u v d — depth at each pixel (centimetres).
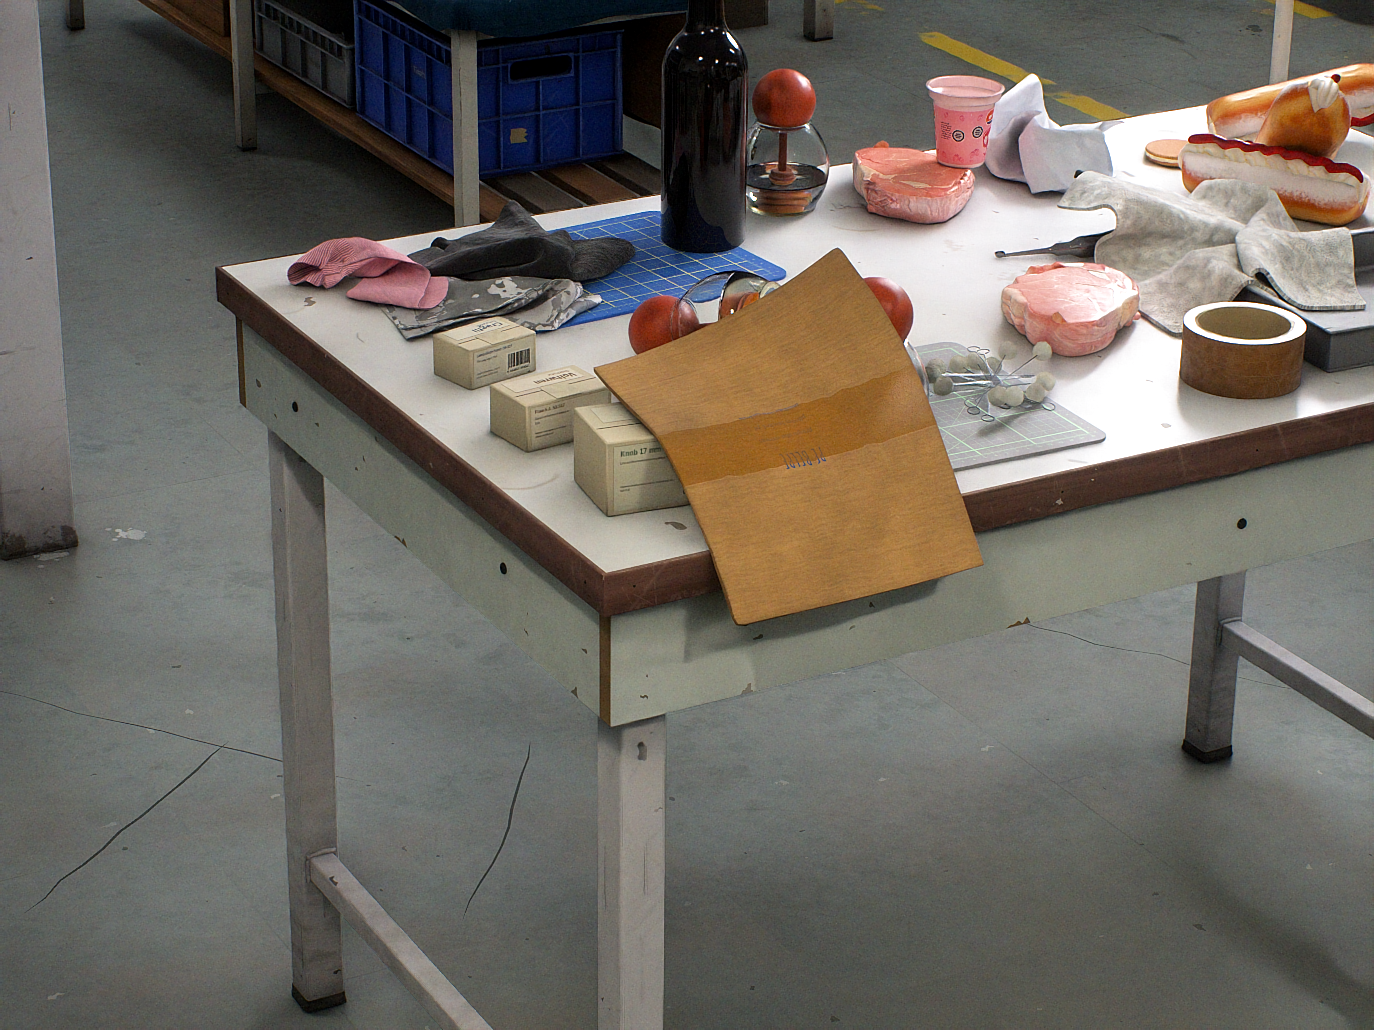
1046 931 331.1
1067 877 341.3
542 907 334.6
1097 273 279.7
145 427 453.7
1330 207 300.4
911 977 322.8
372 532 421.4
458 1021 282.7
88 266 515.7
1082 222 302.8
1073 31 652.1
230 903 334.7
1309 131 299.7
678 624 235.7
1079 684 382.9
